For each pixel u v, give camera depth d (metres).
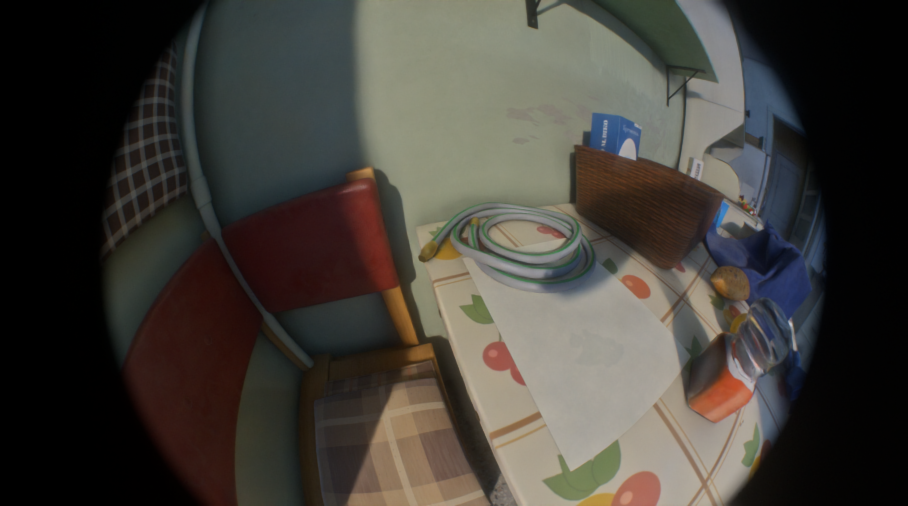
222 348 0.134
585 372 0.125
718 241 0.266
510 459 0.082
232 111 0.123
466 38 0.197
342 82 0.188
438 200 0.340
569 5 0.160
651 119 0.367
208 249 0.143
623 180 0.234
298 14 0.081
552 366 0.134
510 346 0.153
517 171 0.355
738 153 0.352
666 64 0.247
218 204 0.182
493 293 0.204
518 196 0.385
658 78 0.284
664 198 0.176
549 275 0.206
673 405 0.076
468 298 0.200
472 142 0.302
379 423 0.271
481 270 0.235
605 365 0.125
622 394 0.102
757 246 0.151
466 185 0.341
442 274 0.232
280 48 0.108
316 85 0.174
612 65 0.256
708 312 0.132
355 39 0.153
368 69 0.190
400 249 0.367
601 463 0.065
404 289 0.419
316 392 0.339
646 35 0.170
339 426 0.251
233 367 0.142
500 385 0.127
